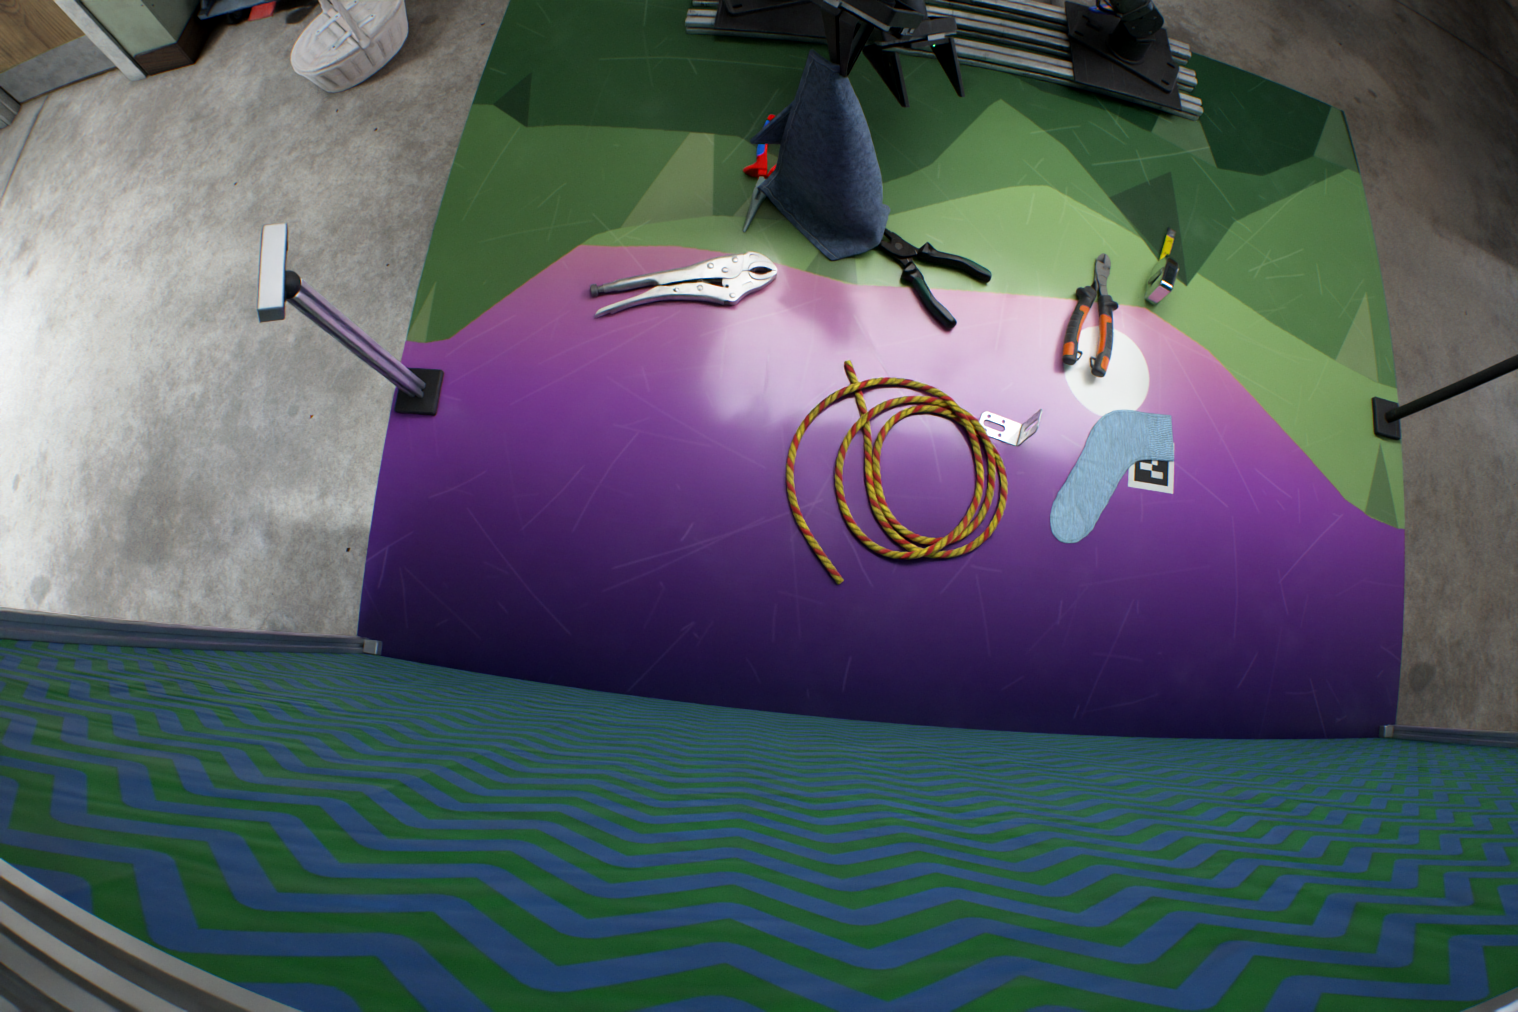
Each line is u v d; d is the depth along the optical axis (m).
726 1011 0.153
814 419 1.062
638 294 1.082
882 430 1.051
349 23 1.766
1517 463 1.899
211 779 0.245
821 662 1.023
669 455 1.054
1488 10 2.231
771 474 1.052
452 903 0.191
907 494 1.050
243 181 1.971
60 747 0.213
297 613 1.814
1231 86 1.152
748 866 0.277
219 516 1.842
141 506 1.843
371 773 0.325
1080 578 1.039
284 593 1.819
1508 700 1.798
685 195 1.102
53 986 0.064
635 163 1.109
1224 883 0.262
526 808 0.319
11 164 2.020
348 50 1.848
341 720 0.446
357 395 1.884
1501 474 1.893
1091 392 1.071
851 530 1.039
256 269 1.931
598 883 0.233
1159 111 1.138
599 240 1.093
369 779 0.312
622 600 1.031
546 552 1.037
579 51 1.138
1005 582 1.037
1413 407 0.986
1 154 2.031
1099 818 0.410
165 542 1.831
